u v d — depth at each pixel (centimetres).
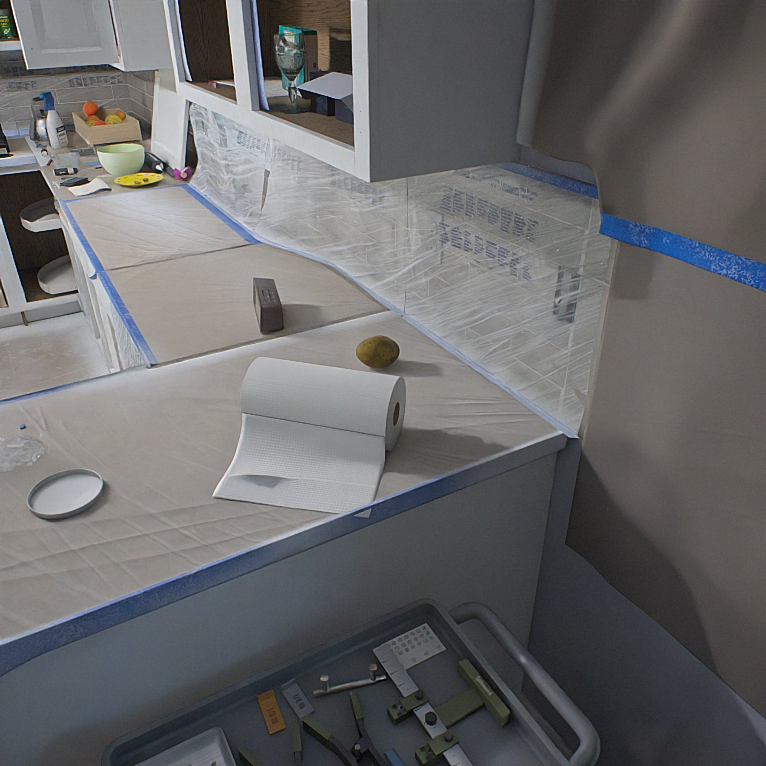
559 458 134.9
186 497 113.9
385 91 104.1
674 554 113.3
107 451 125.4
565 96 103.1
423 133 110.6
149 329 169.4
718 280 92.9
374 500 112.6
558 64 106.6
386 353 147.5
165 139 317.6
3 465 122.0
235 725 100.5
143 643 103.2
